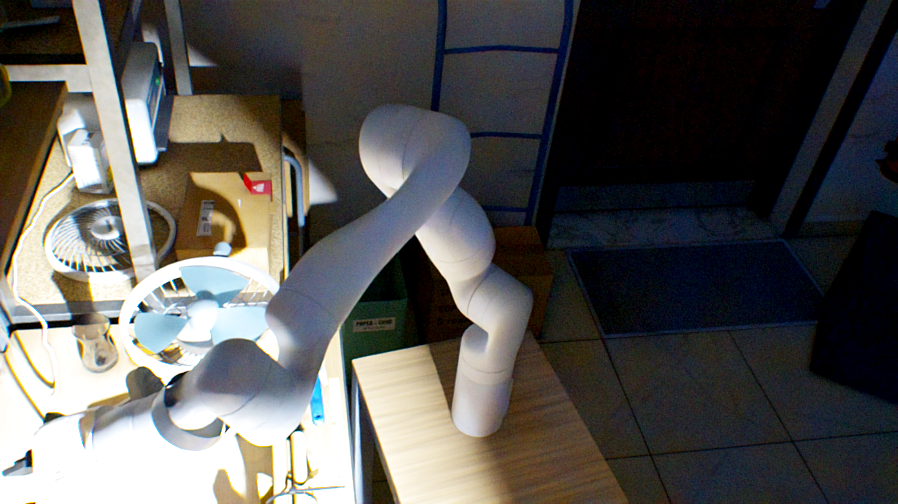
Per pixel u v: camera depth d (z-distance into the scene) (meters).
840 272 2.763
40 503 0.800
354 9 2.269
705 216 3.238
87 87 1.160
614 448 2.346
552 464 1.347
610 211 3.216
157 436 0.729
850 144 2.908
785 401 2.532
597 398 2.483
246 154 1.854
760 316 2.818
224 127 1.932
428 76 2.449
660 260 3.009
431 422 1.394
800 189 3.052
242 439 1.268
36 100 1.056
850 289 2.544
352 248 0.766
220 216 1.561
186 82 2.005
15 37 1.179
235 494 1.194
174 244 1.600
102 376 1.341
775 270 3.015
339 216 2.756
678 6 2.643
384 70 2.412
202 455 1.240
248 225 1.548
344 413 1.321
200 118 1.953
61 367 1.348
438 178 0.822
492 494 1.295
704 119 2.966
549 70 2.502
